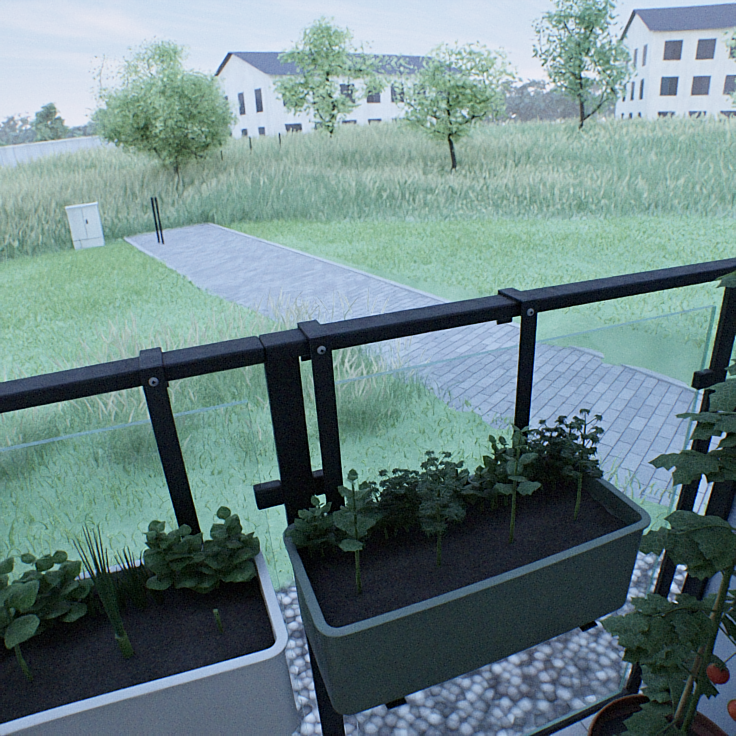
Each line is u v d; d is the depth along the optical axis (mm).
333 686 565
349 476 550
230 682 500
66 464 2798
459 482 692
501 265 7160
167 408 573
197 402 3255
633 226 9960
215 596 607
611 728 1034
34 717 441
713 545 697
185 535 592
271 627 562
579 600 644
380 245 9004
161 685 470
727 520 980
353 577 627
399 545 673
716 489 978
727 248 7872
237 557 595
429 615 557
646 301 5414
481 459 2543
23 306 6871
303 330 624
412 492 662
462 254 8060
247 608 590
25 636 459
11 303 7266
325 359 615
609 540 609
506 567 623
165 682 473
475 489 710
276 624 533
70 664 524
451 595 555
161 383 561
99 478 2616
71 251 11098
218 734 523
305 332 617
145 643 549
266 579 591
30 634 460
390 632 547
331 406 639
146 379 554
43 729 448
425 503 620
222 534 586
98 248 11031
